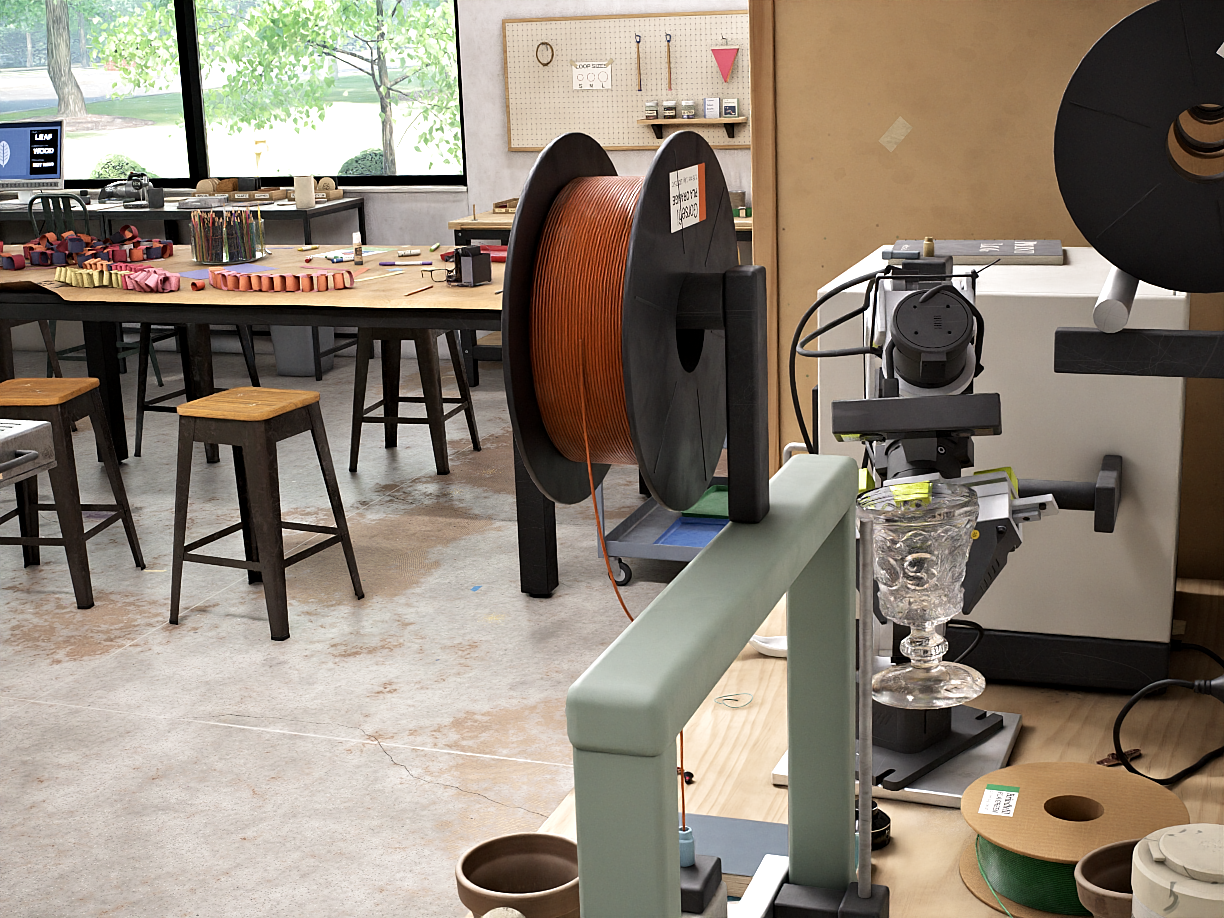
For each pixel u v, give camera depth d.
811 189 2.377
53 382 5.277
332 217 8.893
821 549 1.028
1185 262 1.129
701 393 0.915
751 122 2.374
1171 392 1.797
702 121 7.970
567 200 0.858
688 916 1.000
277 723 4.214
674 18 8.004
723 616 0.761
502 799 3.753
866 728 1.019
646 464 0.831
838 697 1.049
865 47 2.303
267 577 4.781
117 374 6.828
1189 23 1.091
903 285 1.386
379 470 6.651
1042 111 2.247
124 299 5.270
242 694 4.410
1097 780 1.549
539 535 5.018
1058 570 1.886
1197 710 1.858
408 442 7.092
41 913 3.312
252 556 5.295
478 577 5.297
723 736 1.841
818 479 0.977
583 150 0.901
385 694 4.378
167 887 3.403
